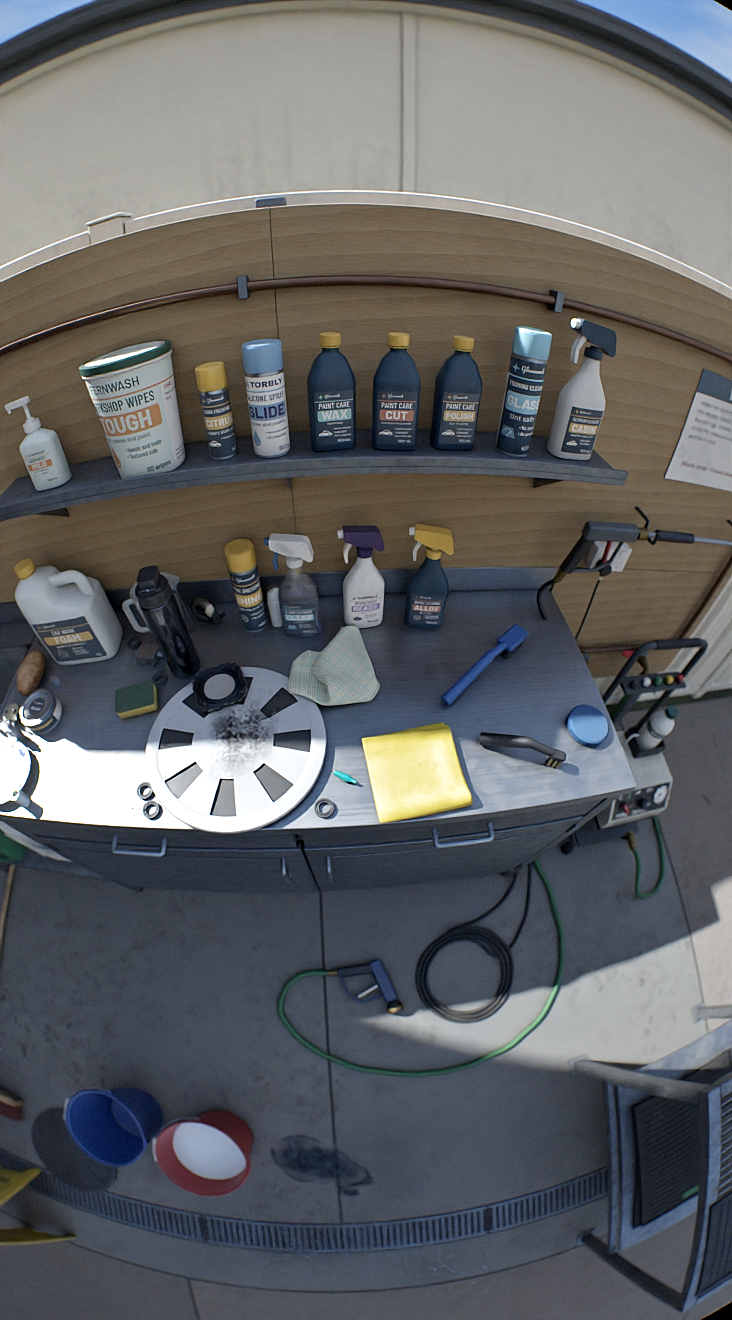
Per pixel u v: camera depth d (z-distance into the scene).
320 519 0.951
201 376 0.592
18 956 1.170
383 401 0.648
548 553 1.053
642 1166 0.499
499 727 0.879
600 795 0.774
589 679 0.954
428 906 1.402
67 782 0.792
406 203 0.509
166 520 0.914
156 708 0.908
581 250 0.492
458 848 0.977
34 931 1.250
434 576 0.941
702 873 1.353
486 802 0.776
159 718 0.878
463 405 0.658
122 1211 0.534
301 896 1.433
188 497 0.876
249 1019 1.140
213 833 0.761
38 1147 0.635
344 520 0.957
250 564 0.908
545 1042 1.040
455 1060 1.036
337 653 0.972
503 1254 0.442
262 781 0.793
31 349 0.562
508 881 1.444
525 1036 1.066
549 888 1.397
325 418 0.668
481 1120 0.876
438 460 0.672
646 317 0.571
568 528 0.991
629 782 0.781
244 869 1.027
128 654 1.016
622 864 1.437
